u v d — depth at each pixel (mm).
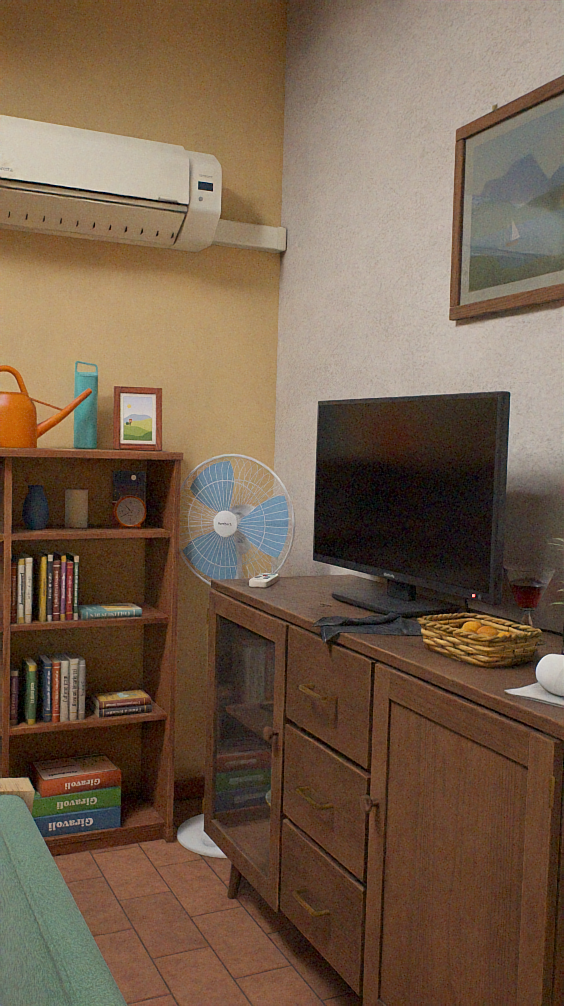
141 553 3024
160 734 2882
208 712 2499
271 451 3225
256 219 3140
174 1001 2032
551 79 1959
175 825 2967
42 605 2658
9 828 750
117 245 2946
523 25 2040
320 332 2915
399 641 1779
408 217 2458
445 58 2306
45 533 2627
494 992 1405
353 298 2725
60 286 2880
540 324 1991
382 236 2578
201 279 3073
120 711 2782
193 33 3002
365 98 2662
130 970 2146
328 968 2178
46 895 641
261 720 2392
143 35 2934
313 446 2960
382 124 2577
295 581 2517
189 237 2899
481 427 1877
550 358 1963
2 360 2822
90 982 540
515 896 1361
